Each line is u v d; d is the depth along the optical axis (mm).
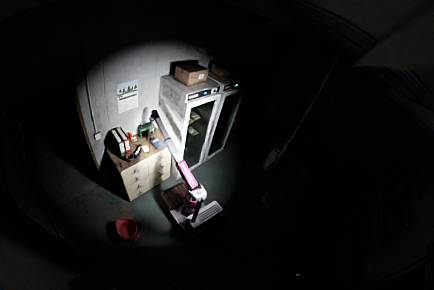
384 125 3337
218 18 2190
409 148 2135
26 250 440
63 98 3673
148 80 2043
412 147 2029
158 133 2585
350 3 471
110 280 1003
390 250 1270
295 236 2817
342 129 4283
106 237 1901
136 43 1557
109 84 1606
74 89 1256
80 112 1461
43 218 814
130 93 1927
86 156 2755
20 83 650
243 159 4025
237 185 3423
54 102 3419
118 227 1925
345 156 4475
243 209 2076
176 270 1931
